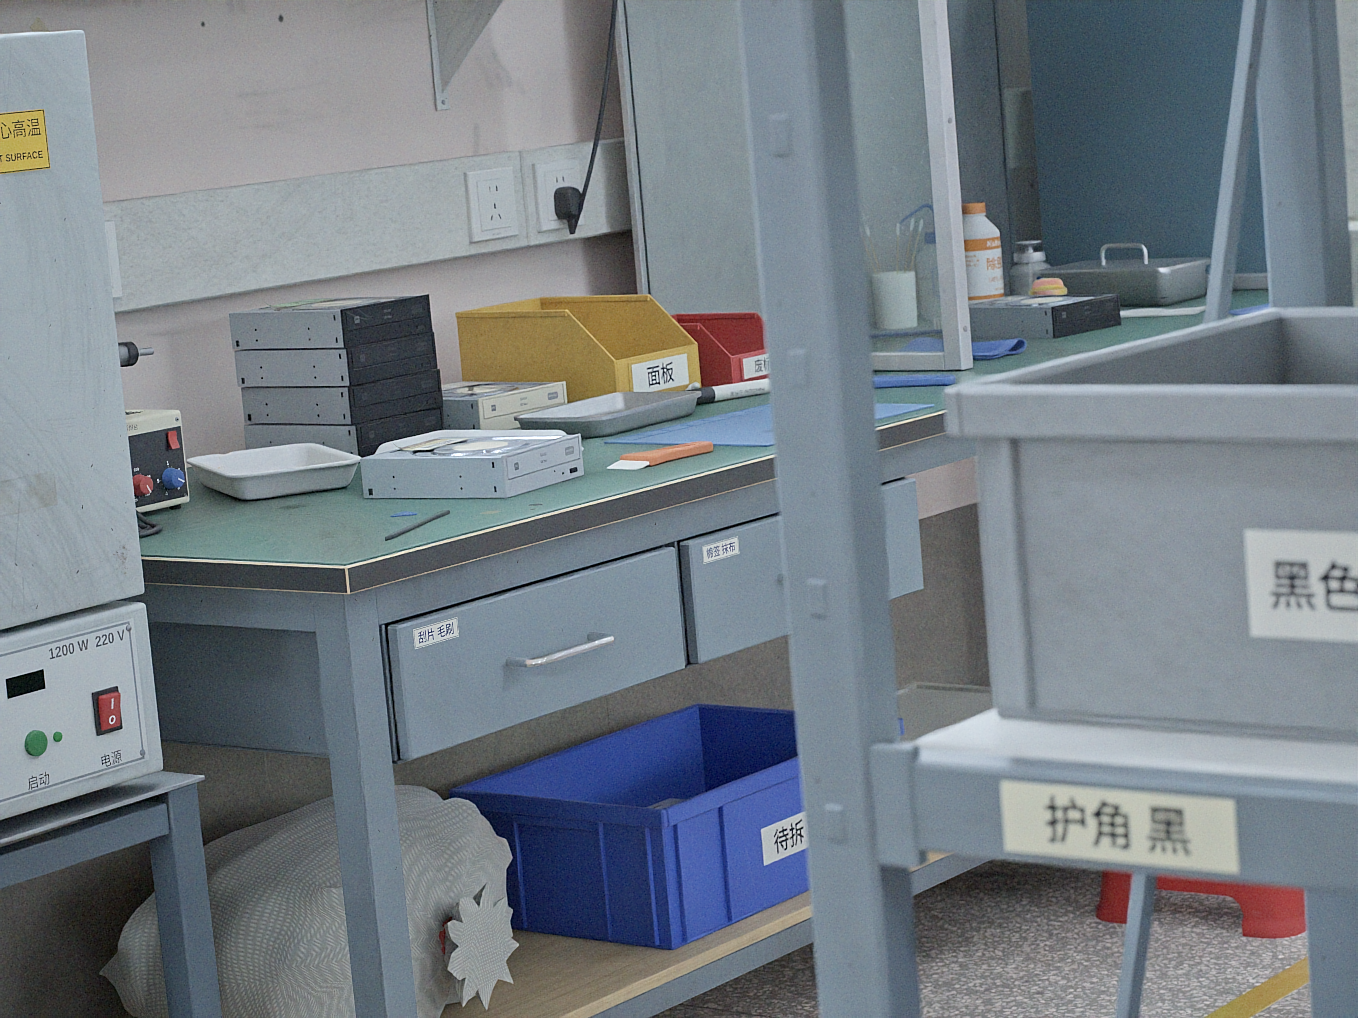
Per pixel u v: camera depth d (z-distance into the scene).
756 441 3.459
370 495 3.288
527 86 4.221
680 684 4.490
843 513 1.415
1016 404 1.433
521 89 4.212
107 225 3.590
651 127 4.259
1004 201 4.931
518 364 3.939
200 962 2.929
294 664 3.035
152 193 3.714
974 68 4.859
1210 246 4.864
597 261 4.339
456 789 3.997
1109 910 4.451
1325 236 1.763
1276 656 1.383
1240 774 1.343
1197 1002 4.065
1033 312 4.280
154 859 2.921
